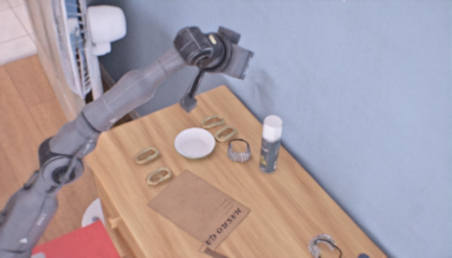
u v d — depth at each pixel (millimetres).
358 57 1145
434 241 1159
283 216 1362
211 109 1617
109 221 1466
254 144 1526
